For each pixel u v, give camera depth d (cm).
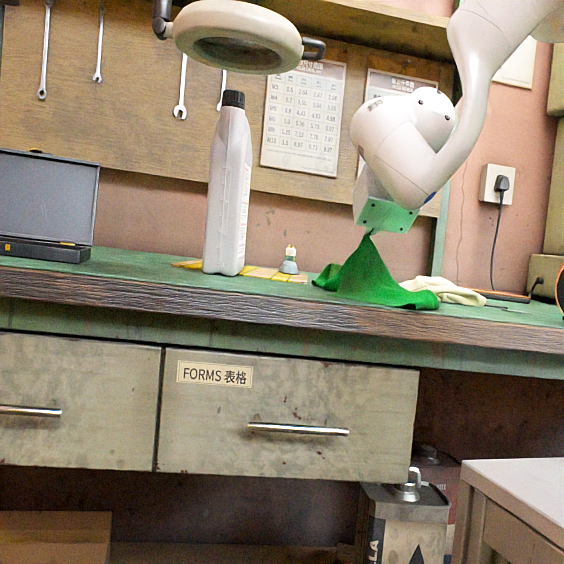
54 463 75.2
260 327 79.1
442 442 158.2
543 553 46.8
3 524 109.4
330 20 130.1
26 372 73.7
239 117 91.9
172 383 77.5
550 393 163.8
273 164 137.1
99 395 75.7
